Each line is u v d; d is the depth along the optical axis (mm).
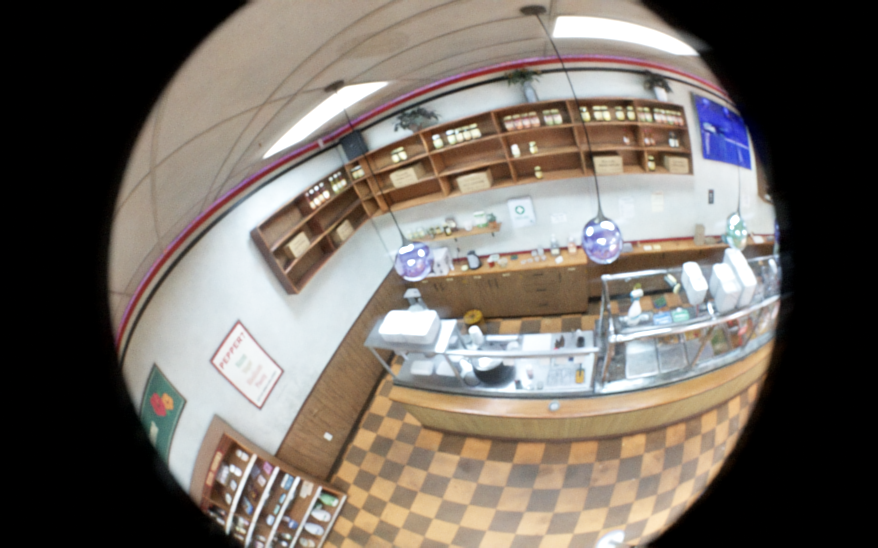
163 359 956
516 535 1353
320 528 1556
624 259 2920
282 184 2503
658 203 2254
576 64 1673
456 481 2177
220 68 213
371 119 2865
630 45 795
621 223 2666
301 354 2632
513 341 2464
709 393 1049
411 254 1549
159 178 353
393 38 702
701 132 1228
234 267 1955
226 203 1827
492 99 2325
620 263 2981
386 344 2158
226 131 634
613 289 3265
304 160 2773
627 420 1591
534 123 2149
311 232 2917
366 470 2532
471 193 2880
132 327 592
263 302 2266
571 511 1365
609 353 1390
